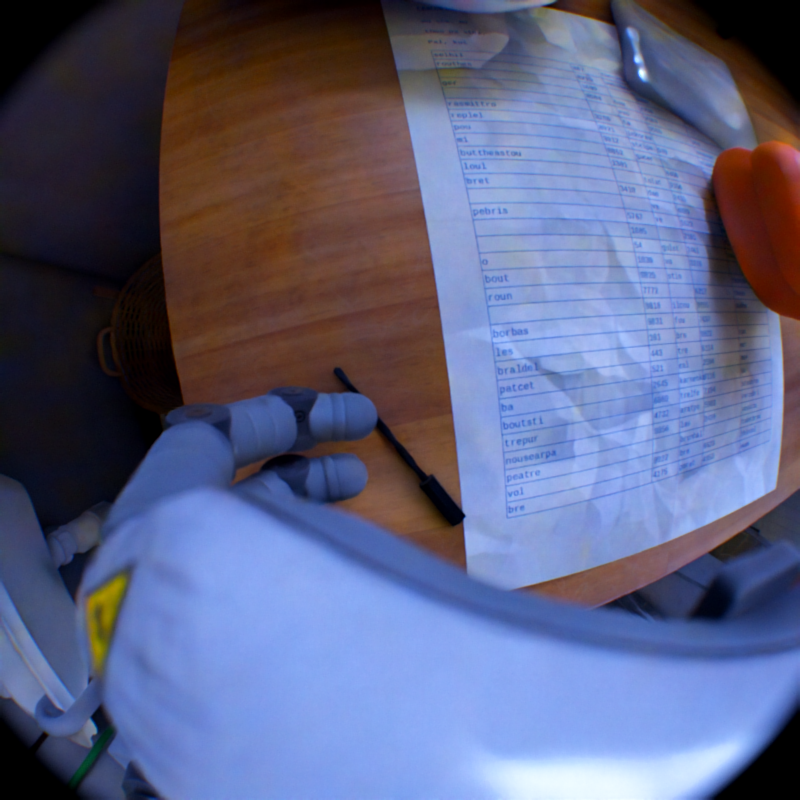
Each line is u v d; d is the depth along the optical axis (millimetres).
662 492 137
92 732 225
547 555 139
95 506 546
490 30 111
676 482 137
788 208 69
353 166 121
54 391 583
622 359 130
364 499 135
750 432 136
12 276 445
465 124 119
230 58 111
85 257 632
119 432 807
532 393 131
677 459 136
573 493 136
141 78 250
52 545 392
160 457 55
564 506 136
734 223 103
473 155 121
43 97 173
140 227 630
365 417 103
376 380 130
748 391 133
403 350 129
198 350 128
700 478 137
